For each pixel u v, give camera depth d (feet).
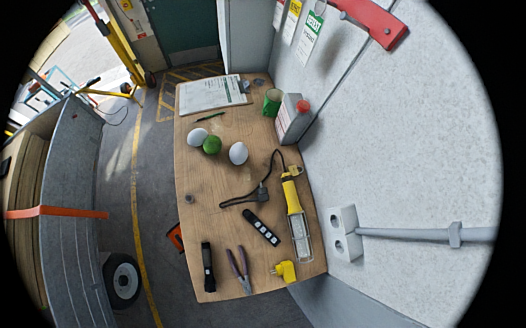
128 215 4.058
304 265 1.459
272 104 1.623
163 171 4.536
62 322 0.746
